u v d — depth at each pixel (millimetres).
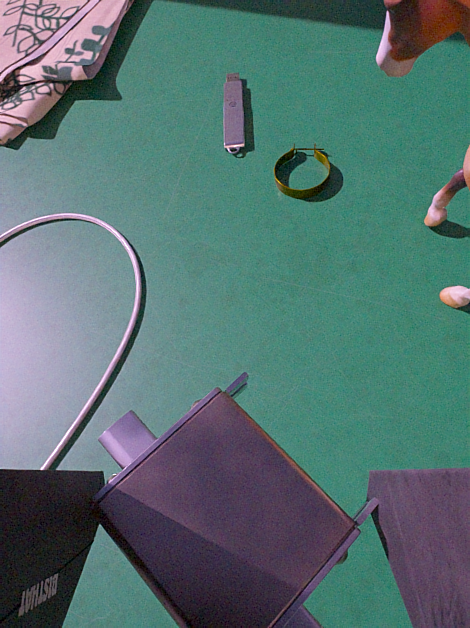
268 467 119
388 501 116
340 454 222
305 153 305
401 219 273
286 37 358
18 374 265
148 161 322
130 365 258
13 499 79
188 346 258
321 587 200
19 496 81
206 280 274
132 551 109
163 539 110
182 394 246
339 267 266
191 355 255
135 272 280
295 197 290
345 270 264
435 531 89
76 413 250
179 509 113
